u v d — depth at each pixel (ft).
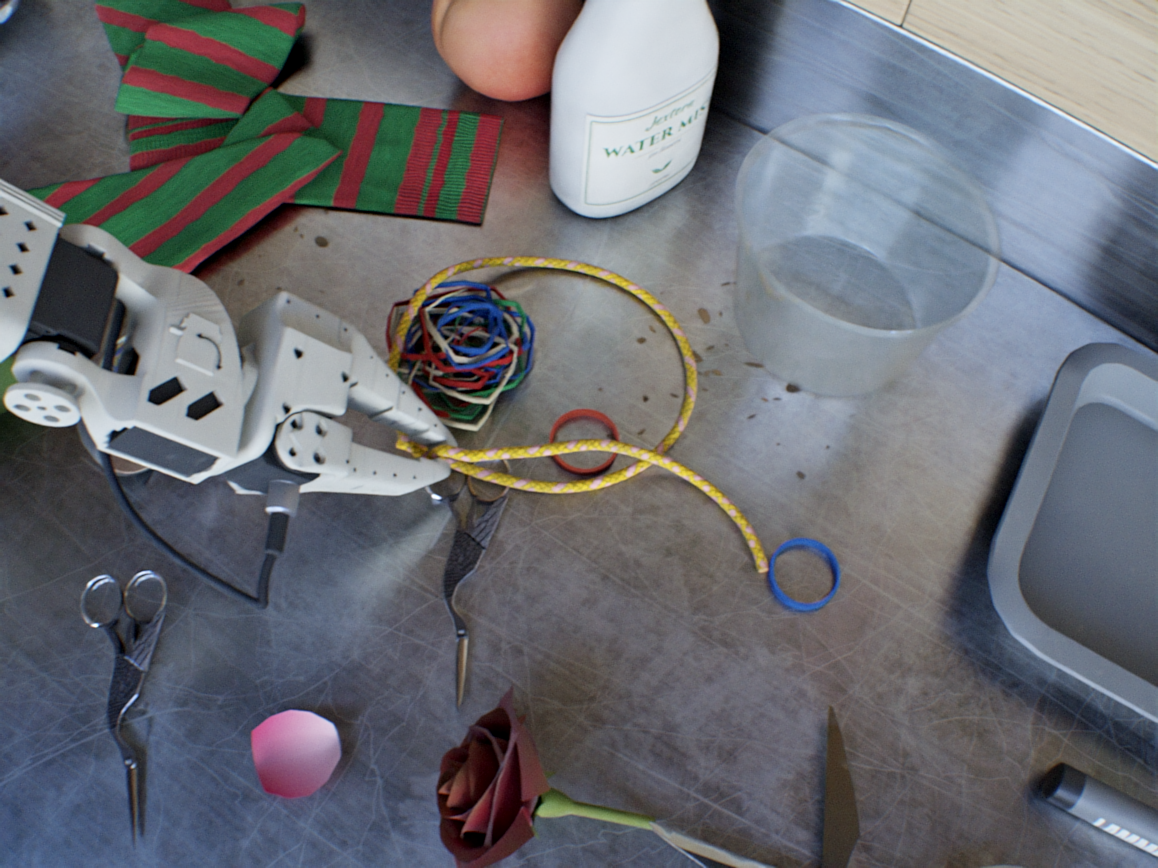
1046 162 1.429
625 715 1.267
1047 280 1.606
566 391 1.471
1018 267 1.624
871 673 1.306
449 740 1.241
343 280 1.538
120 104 1.632
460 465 1.385
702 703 1.279
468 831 1.108
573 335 1.514
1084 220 1.467
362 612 1.308
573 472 1.408
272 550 1.106
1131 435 1.482
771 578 1.345
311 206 1.600
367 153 1.643
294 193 1.599
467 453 1.302
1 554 1.310
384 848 1.177
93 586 1.300
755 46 1.583
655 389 1.480
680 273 1.575
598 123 1.404
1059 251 1.544
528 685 1.278
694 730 1.263
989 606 1.355
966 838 1.212
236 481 1.148
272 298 1.156
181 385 1.031
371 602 1.315
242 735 1.227
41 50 1.748
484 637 1.303
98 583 1.302
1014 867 1.166
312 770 1.209
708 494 1.400
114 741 1.197
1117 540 1.401
